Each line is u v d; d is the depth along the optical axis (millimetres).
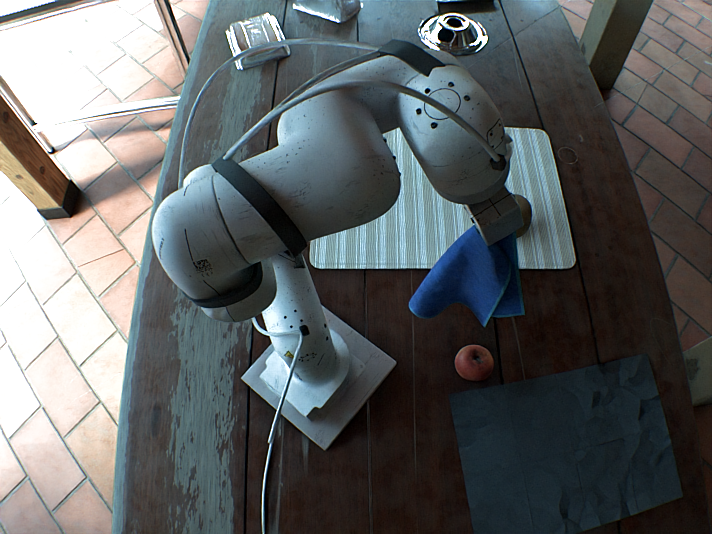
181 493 784
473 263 627
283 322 605
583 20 2498
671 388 829
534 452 796
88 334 1752
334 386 773
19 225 1997
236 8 1364
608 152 1077
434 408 840
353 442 820
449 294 725
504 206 431
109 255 1903
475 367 814
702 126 2135
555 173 1045
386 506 770
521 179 1040
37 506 1455
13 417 1603
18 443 1558
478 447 806
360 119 360
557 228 984
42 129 2003
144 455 813
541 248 965
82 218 1992
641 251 960
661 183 1977
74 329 1763
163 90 2317
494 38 1261
